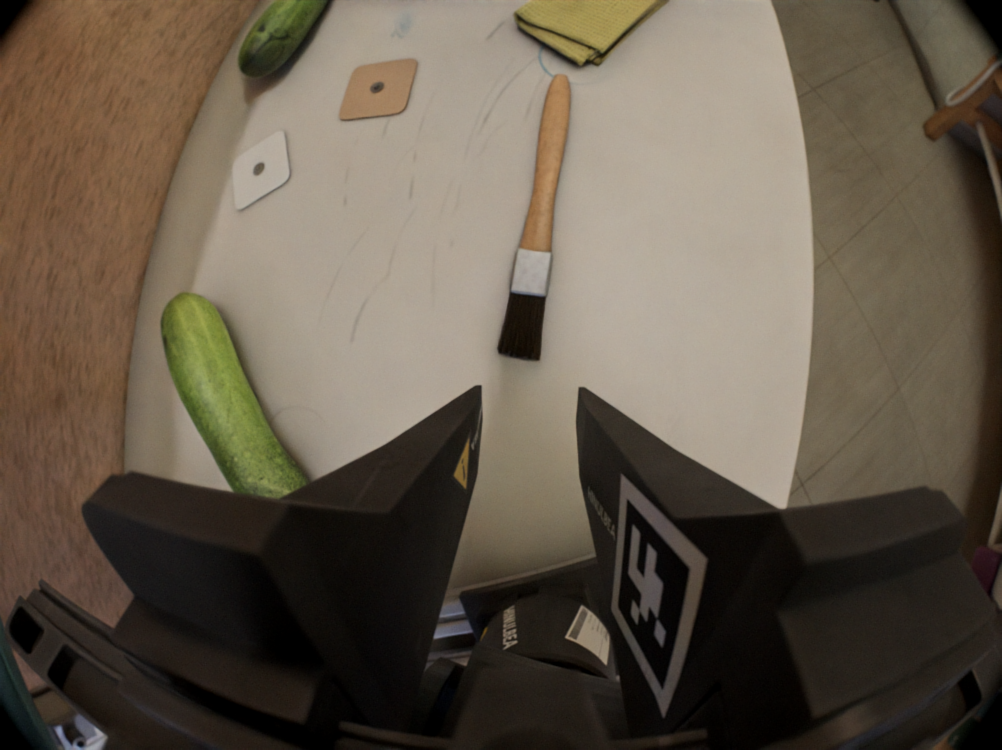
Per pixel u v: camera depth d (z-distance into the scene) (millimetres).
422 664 67
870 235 930
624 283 213
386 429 230
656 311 210
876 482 900
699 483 57
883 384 911
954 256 855
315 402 238
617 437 74
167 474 258
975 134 723
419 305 230
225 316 253
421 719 79
